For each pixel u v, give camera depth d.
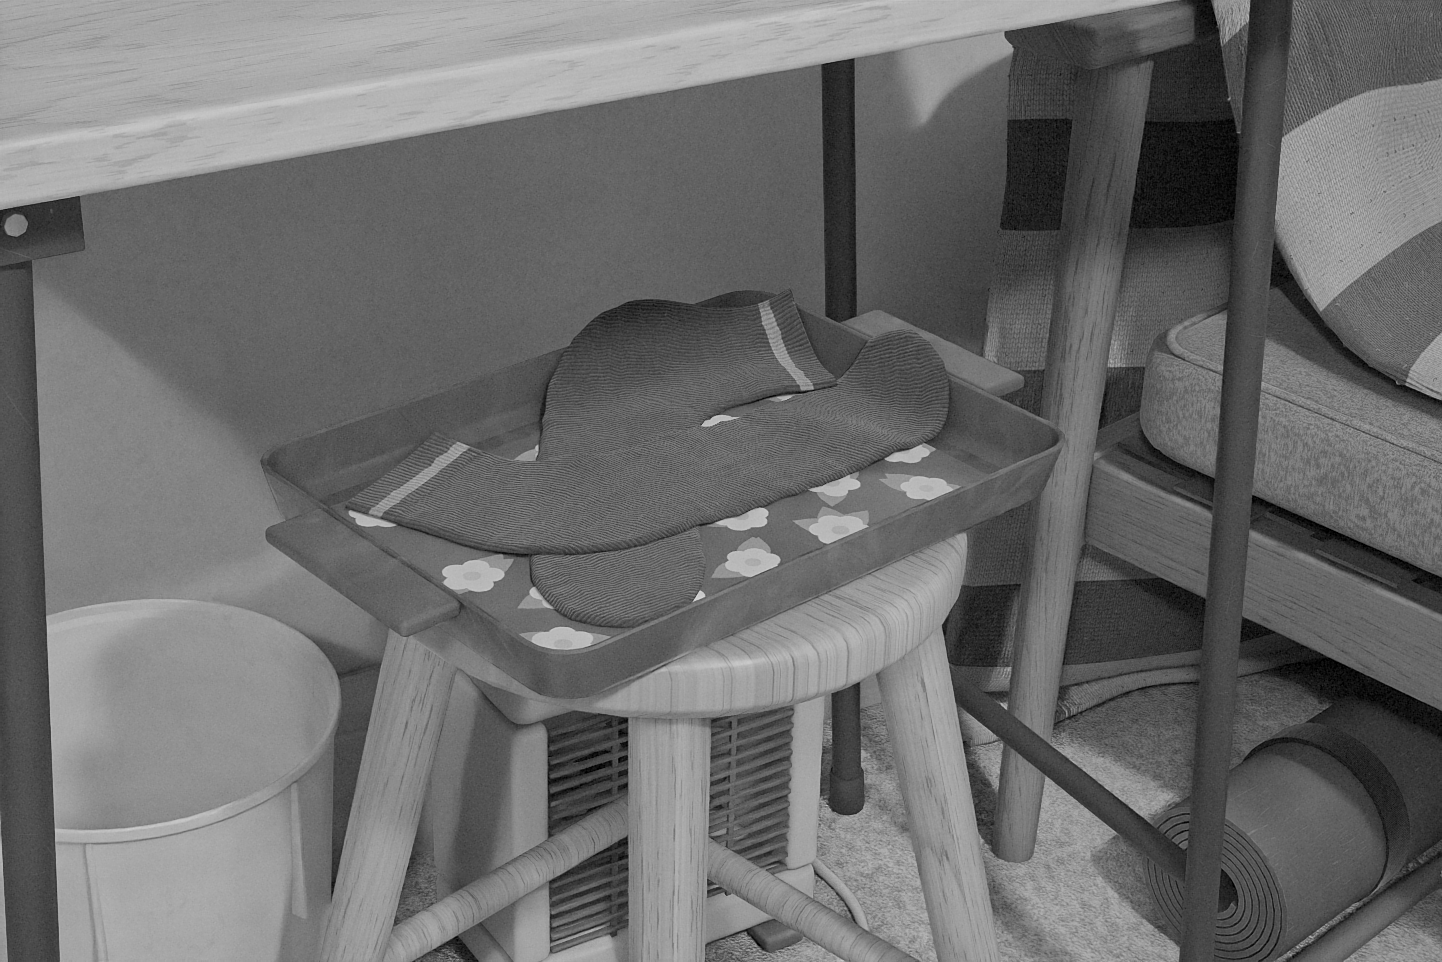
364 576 0.989
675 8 0.861
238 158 0.772
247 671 1.394
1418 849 1.580
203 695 1.410
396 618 0.962
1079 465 1.498
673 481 1.103
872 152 1.601
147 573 1.445
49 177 0.742
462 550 1.058
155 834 1.207
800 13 0.864
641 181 1.515
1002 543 1.626
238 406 1.430
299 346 1.435
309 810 1.284
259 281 1.404
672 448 1.129
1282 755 1.555
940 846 1.183
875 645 1.027
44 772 0.872
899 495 1.112
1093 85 1.394
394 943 1.240
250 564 1.480
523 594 1.028
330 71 0.793
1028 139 1.494
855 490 1.115
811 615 1.029
